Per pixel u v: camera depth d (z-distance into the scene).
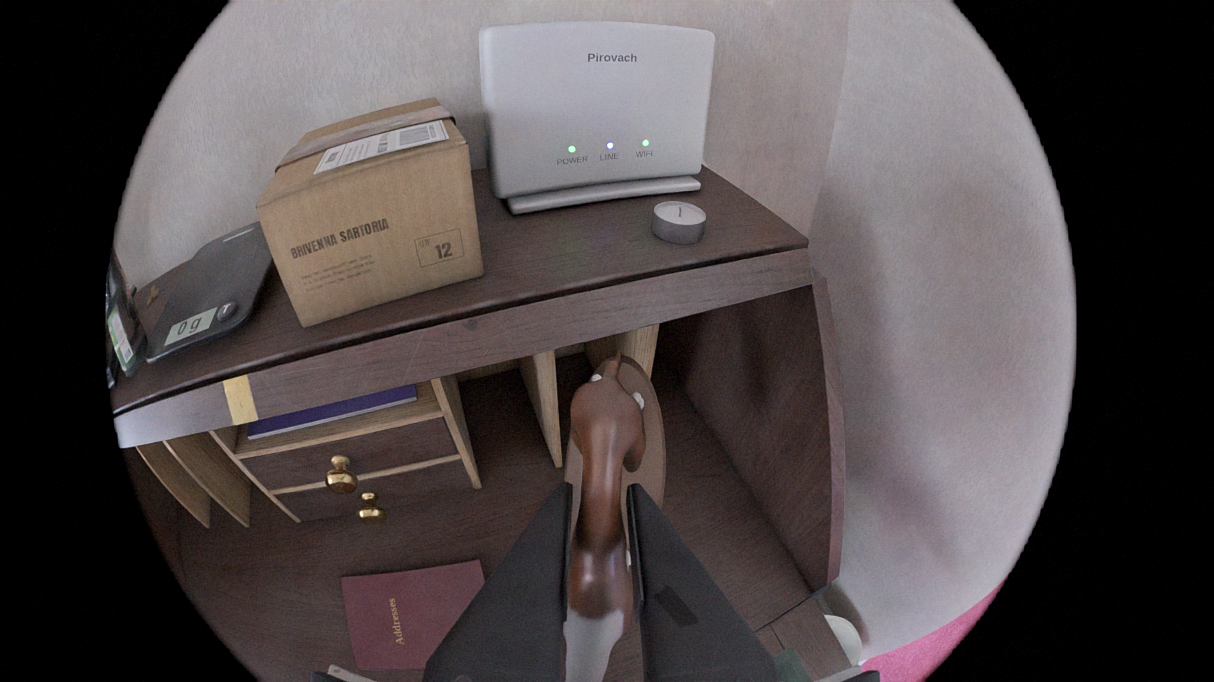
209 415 0.175
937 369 0.476
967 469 0.413
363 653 0.265
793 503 0.365
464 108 0.385
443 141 0.200
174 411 0.164
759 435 0.409
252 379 0.187
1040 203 0.222
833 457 0.309
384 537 0.384
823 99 0.519
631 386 0.256
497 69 0.251
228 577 0.282
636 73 0.286
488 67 0.248
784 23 0.417
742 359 0.415
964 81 0.282
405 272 0.233
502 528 0.408
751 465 0.432
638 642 0.316
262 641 0.233
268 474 0.311
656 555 0.124
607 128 0.310
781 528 0.389
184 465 0.255
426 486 0.406
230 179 0.308
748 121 0.510
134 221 0.230
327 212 0.188
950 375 0.451
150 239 0.269
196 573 0.253
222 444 0.266
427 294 0.247
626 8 0.363
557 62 0.261
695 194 0.361
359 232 0.204
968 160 0.339
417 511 0.414
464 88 0.370
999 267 0.335
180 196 0.275
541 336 0.238
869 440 0.637
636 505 0.149
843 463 0.313
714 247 0.292
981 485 0.378
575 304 0.243
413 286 0.241
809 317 0.310
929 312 0.479
